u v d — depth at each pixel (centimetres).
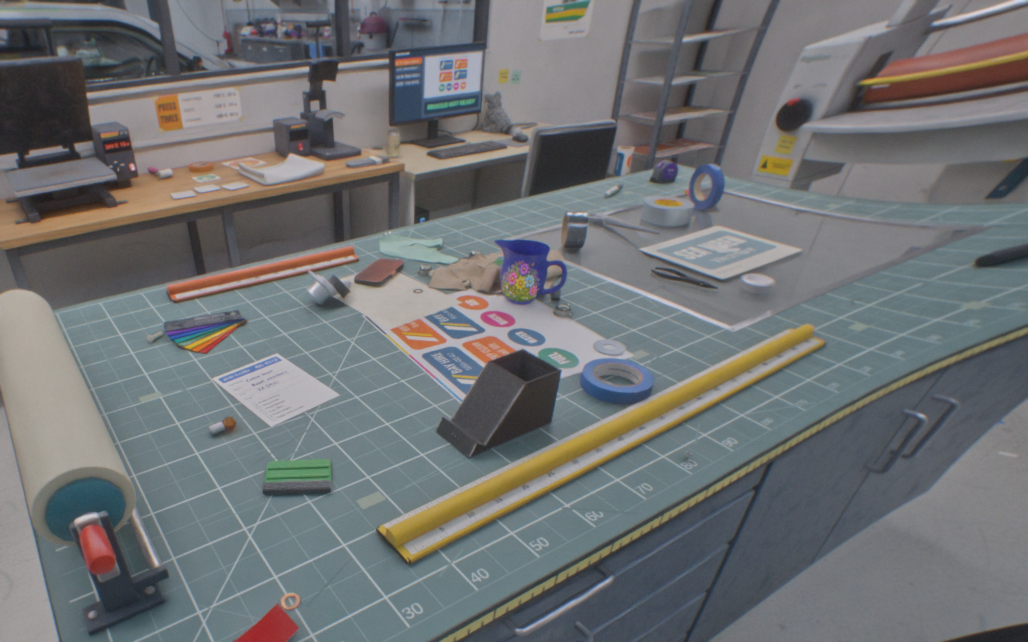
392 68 314.5
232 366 120.9
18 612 185.2
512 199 372.9
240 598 74.7
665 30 414.9
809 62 281.3
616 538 80.5
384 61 325.3
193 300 147.3
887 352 115.2
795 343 116.7
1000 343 120.7
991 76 261.1
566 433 98.9
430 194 382.1
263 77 301.3
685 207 174.8
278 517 85.8
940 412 150.5
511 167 365.0
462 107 346.5
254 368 119.7
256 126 309.9
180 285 147.7
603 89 413.4
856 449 135.1
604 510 84.5
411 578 76.1
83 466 69.5
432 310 137.5
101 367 122.5
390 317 135.6
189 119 293.8
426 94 331.3
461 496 83.4
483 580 75.5
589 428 98.1
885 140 269.9
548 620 84.1
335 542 81.5
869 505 169.5
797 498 131.0
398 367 118.0
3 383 90.4
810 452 119.6
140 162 292.7
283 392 112.1
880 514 182.2
